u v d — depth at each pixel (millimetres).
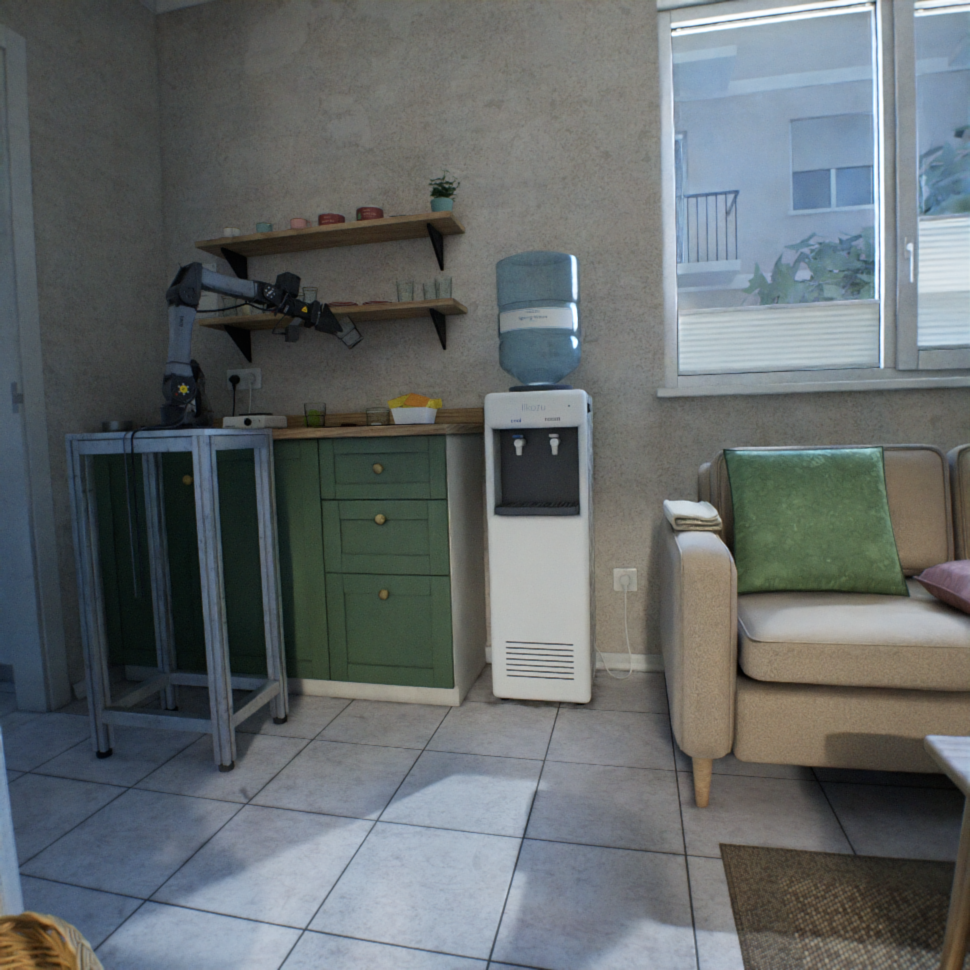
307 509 2001
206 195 2518
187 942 1069
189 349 1768
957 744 823
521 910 1132
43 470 2014
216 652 1610
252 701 1753
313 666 2043
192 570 2117
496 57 2219
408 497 1922
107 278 2287
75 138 2142
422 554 1934
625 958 1016
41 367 2009
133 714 1682
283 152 2429
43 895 1183
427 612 1946
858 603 1459
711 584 1317
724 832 1332
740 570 1593
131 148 2395
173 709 1994
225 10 2437
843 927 1048
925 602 1457
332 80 2361
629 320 2192
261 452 1855
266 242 2316
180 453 2091
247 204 2481
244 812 1458
